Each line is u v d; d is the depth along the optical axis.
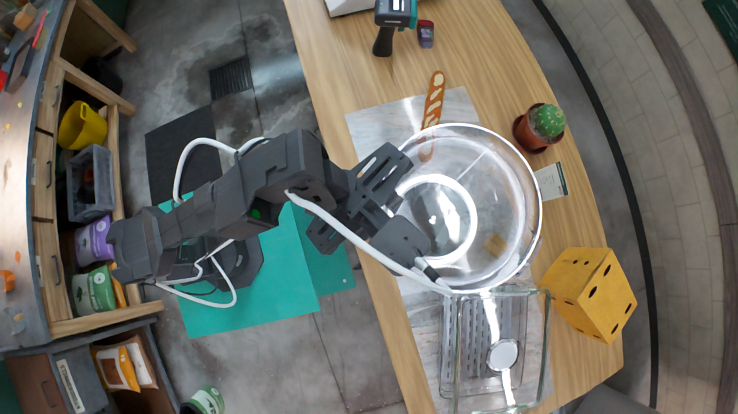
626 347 1.490
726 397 0.679
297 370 1.514
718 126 0.735
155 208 0.361
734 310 0.737
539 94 0.680
